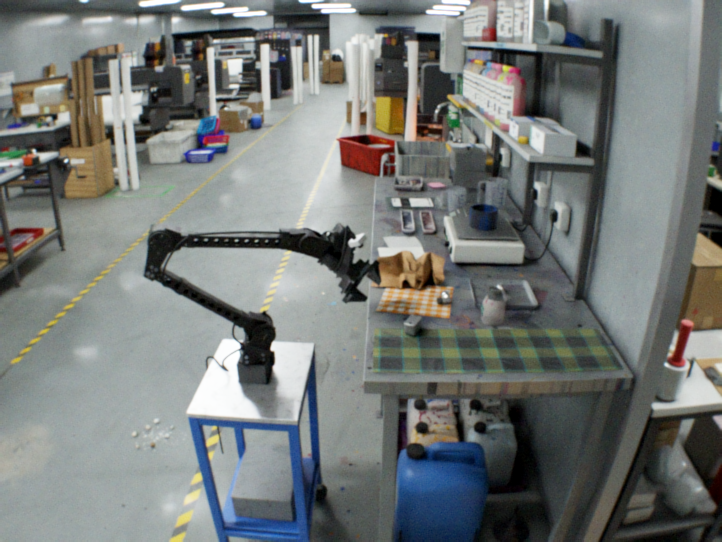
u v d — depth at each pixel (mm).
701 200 1080
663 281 1179
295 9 18228
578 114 1778
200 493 2038
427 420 2292
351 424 2489
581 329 1523
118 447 2250
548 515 1903
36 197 6207
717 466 1944
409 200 2681
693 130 1021
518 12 1690
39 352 2937
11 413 2374
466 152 2853
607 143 1534
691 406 1337
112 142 8306
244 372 1557
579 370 1328
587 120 1694
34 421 2343
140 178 6880
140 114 7777
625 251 1420
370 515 1968
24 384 2621
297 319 3422
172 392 2673
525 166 2528
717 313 1689
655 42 1163
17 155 4043
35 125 6078
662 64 1142
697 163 1048
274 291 3787
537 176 2324
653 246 1247
